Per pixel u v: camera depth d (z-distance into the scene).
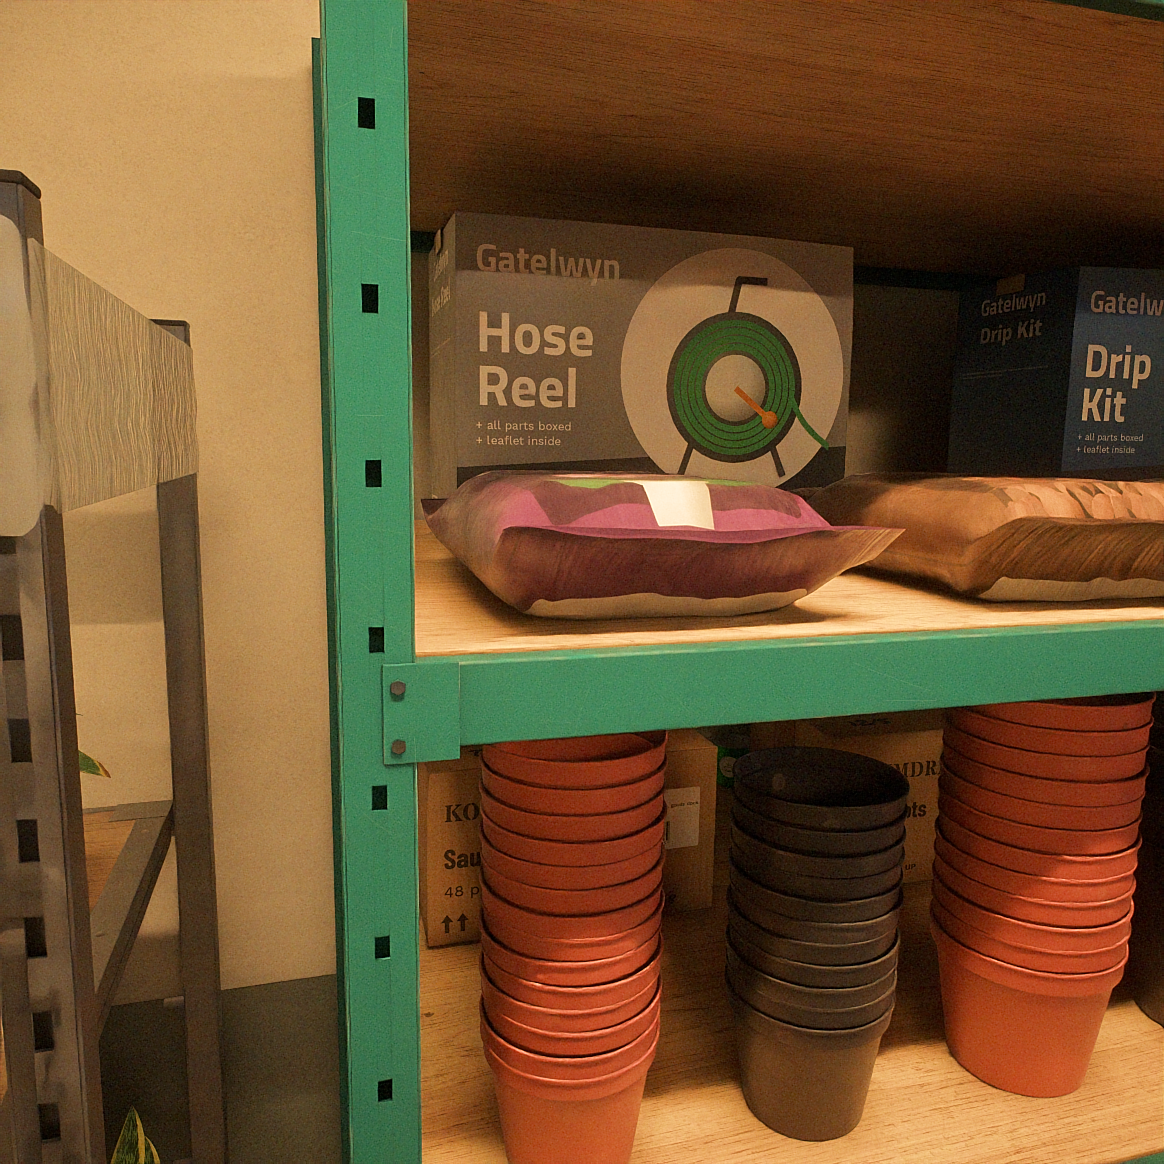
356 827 0.423
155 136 1.072
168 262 1.095
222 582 1.163
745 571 0.517
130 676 1.148
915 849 1.010
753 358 0.879
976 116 0.713
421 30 0.578
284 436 1.159
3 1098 0.543
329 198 0.382
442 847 0.861
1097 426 1.001
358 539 0.405
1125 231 1.079
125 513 1.120
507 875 0.554
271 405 1.150
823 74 0.637
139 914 0.800
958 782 0.684
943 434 1.432
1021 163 0.829
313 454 1.172
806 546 0.517
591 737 0.641
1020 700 0.527
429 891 0.864
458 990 0.808
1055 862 0.639
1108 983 0.659
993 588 0.588
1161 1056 0.733
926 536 0.621
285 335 1.143
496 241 0.797
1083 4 0.486
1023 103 0.685
